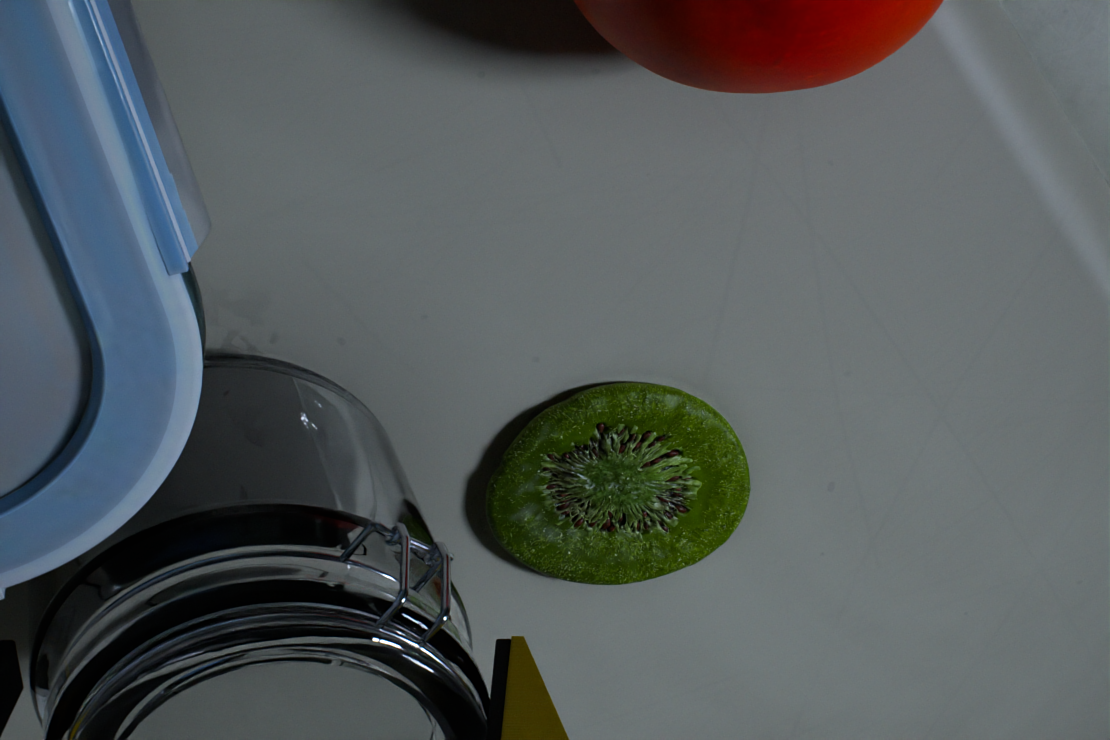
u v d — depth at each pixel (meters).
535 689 0.266
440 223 0.338
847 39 0.290
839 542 0.382
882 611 0.391
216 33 0.317
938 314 0.365
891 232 0.356
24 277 0.247
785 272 0.355
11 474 0.257
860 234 0.355
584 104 0.335
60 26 0.233
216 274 0.334
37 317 0.249
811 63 0.293
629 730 0.390
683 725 0.392
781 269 0.355
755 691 0.392
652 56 0.298
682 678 0.387
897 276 0.360
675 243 0.349
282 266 0.335
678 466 0.363
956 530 0.386
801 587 0.384
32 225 0.244
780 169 0.347
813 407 0.368
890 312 0.363
